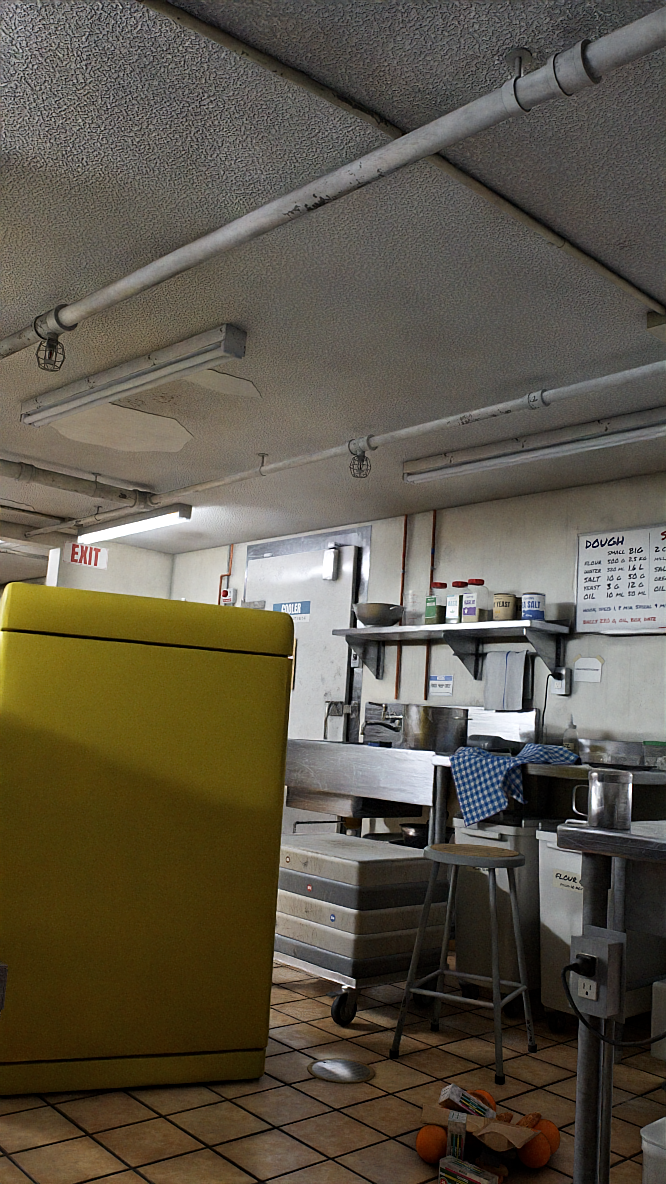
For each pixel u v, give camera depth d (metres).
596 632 3.945
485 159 1.835
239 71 1.629
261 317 2.629
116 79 1.670
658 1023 2.701
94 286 2.502
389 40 1.531
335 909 3.205
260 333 2.739
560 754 3.456
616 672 3.866
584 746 3.895
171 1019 2.486
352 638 4.761
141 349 2.917
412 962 2.871
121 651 2.562
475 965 3.380
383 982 3.166
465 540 4.586
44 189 2.044
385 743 4.072
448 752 3.704
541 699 4.123
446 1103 2.267
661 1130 1.487
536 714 4.100
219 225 2.151
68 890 2.433
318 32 1.523
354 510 4.886
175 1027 2.488
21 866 2.399
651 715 3.722
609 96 1.627
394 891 3.233
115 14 1.511
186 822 2.568
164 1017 2.481
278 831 2.662
